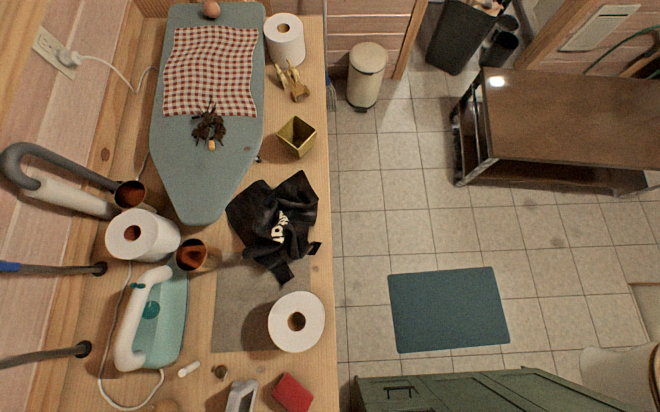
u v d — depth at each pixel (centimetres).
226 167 67.3
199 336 63.5
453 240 165.3
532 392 109.1
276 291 66.5
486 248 164.3
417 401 104.0
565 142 136.4
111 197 73.0
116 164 75.9
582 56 188.2
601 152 135.2
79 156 67.6
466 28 167.3
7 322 51.3
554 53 184.6
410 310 152.3
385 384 124.7
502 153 133.7
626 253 165.6
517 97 144.0
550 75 148.9
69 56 62.4
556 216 171.5
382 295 154.7
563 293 157.6
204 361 62.0
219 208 64.1
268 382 61.0
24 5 34.1
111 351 62.1
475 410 96.4
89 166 69.0
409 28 159.9
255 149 69.1
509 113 140.8
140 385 60.2
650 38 176.1
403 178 176.7
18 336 53.0
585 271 161.7
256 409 59.5
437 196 173.6
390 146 183.5
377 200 171.8
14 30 32.9
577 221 170.9
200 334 63.6
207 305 65.5
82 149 68.6
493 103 142.4
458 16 164.1
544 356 147.4
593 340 150.4
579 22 162.6
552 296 156.9
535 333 150.7
